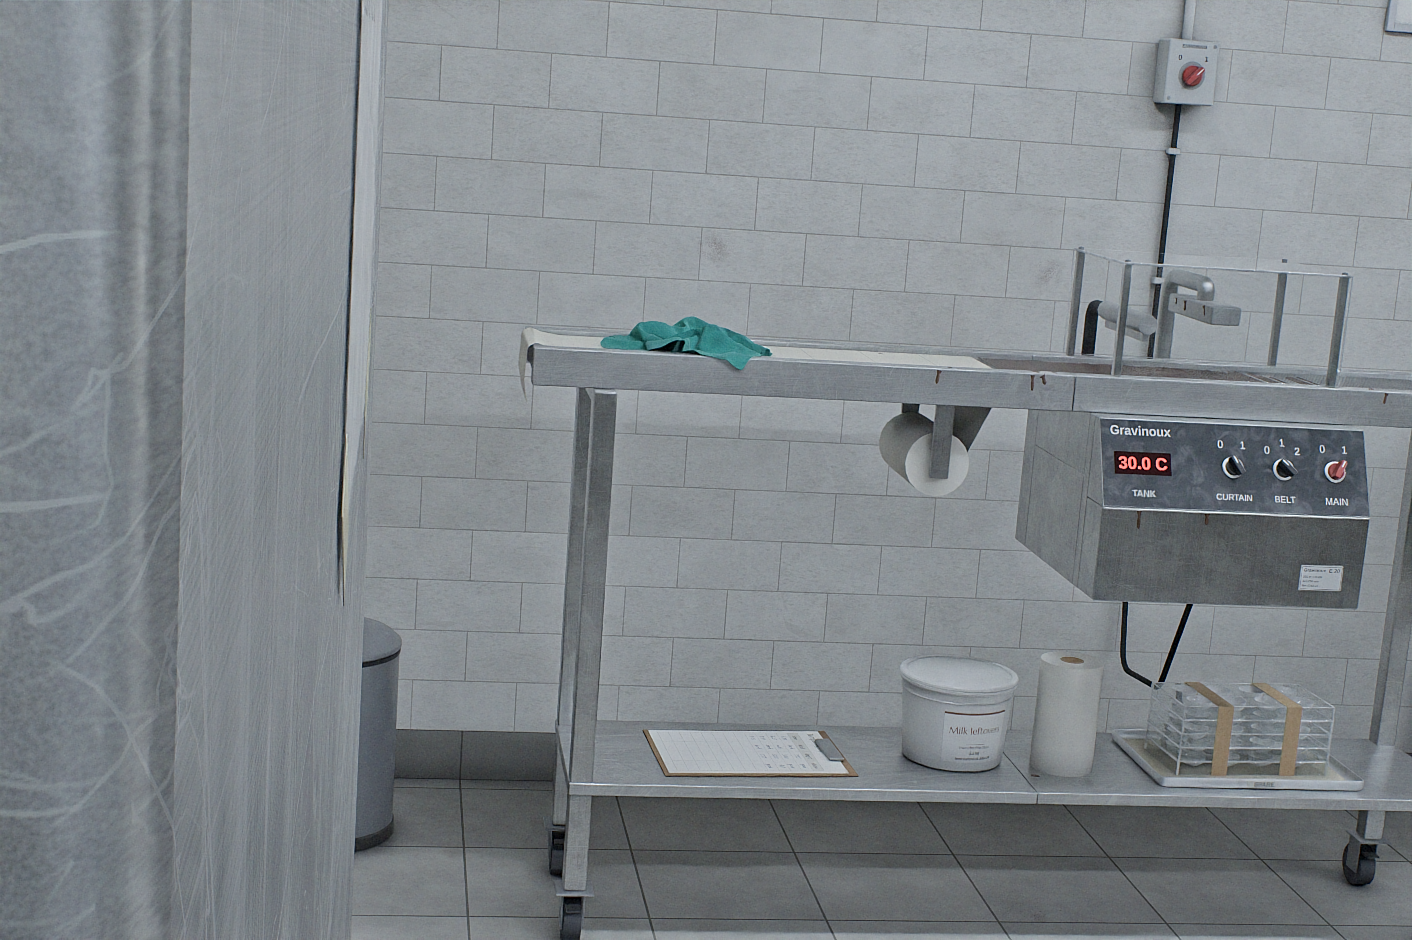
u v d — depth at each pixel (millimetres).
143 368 100
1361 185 3963
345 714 537
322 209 263
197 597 118
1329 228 3971
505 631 3902
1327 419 3245
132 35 96
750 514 3924
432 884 3435
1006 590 4026
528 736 3950
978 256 3886
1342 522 3175
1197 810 4073
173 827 110
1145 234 3923
